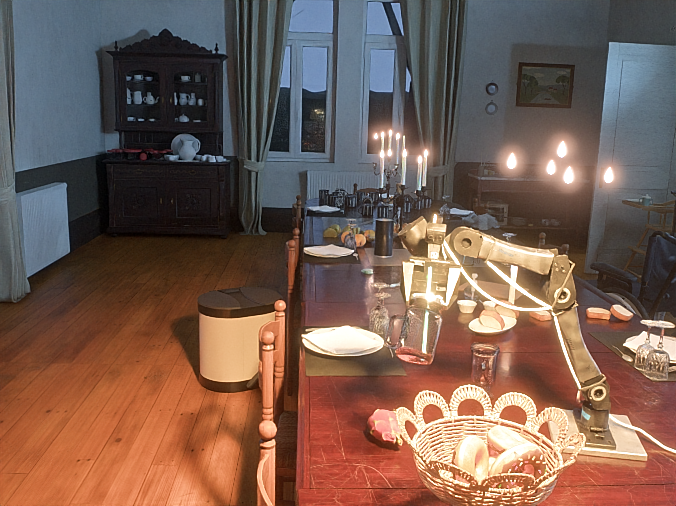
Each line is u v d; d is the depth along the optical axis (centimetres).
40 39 591.5
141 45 734.2
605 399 151.6
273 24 768.2
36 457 280.7
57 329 444.6
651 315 346.9
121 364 387.9
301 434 156.6
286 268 345.3
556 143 823.1
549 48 797.4
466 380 189.9
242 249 720.8
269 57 765.5
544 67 800.8
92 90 742.6
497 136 817.6
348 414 166.3
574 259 719.7
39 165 598.2
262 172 793.8
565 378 193.1
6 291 496.3
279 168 812.8
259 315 352.3
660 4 672.0
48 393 344.6
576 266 685.3
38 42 587.3
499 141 819.1
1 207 486.9
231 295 368.8
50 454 283.7
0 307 488.4
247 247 732.1
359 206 540.5
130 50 735.1
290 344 345.4
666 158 631.5
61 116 649.6
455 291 138.0
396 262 338.8
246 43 769.2
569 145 824.5
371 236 387.0
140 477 268.9
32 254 552.1
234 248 724.8
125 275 594.4
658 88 615.8
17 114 548.6
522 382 189.4
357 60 789.5
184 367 386.8
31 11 569.5
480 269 329.5
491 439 111.5
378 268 325.3
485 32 789.7
